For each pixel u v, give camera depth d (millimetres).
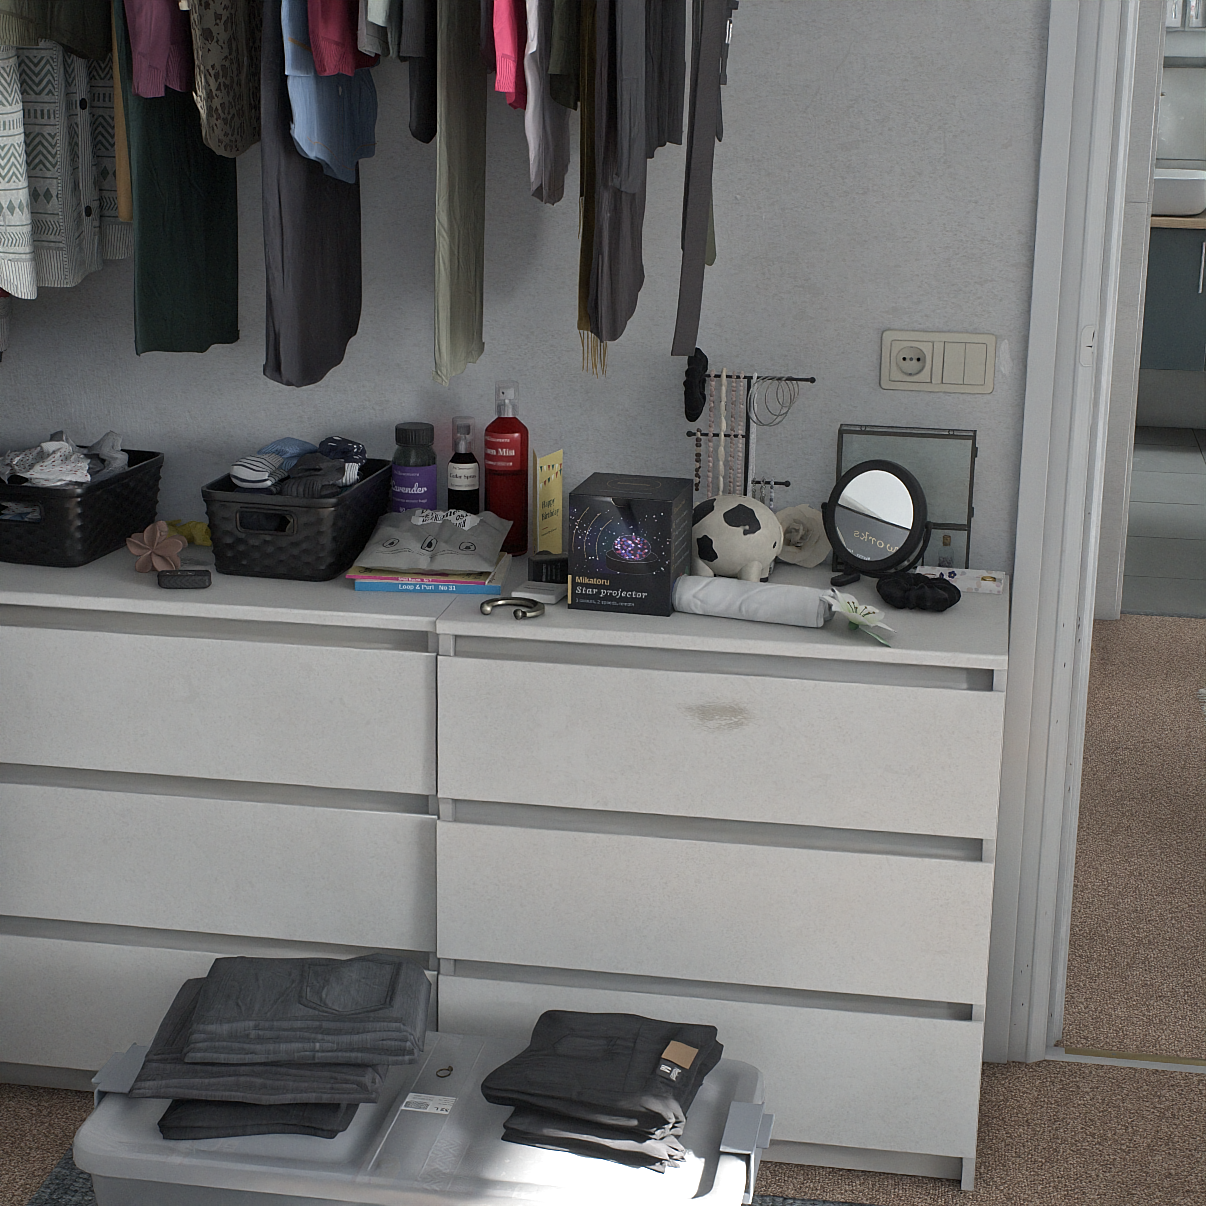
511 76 2627
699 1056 2814
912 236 3086
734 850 2897
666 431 3210
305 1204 2775
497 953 2988
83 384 3337
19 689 3024
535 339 3208
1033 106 3017
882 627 2895
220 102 2811
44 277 2950
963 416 3136
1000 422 3129
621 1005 2986
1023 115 3022
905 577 3006
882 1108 2962
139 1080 2729
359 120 3016
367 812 2986
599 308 2667
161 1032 2814
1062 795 3247
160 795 3030
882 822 2863
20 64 2853
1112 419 5516
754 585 2907
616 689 2877
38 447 3175
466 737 2927
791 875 2893
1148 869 4075
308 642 2977
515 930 2976
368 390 3267
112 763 3029
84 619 3023
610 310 2782
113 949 3100
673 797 2901
